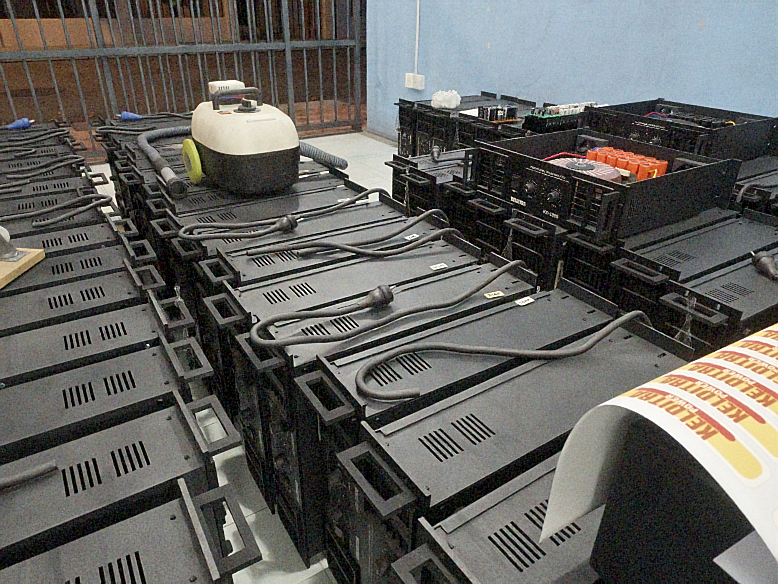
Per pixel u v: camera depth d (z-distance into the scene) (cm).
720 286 109.0
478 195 153.6
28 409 74.7
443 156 196.2
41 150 198.4
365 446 68.2
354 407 74.4
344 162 174.8
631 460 45.8
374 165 362.6
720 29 212.8
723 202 146.0
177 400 72.8
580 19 262.6
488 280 105.1
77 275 109.6
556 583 53.1
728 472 33.3
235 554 54.8
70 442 69.2
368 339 90.7
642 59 241.8
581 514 52.7
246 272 112.3
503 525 58.9
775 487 33.3
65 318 96.7
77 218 138.4
